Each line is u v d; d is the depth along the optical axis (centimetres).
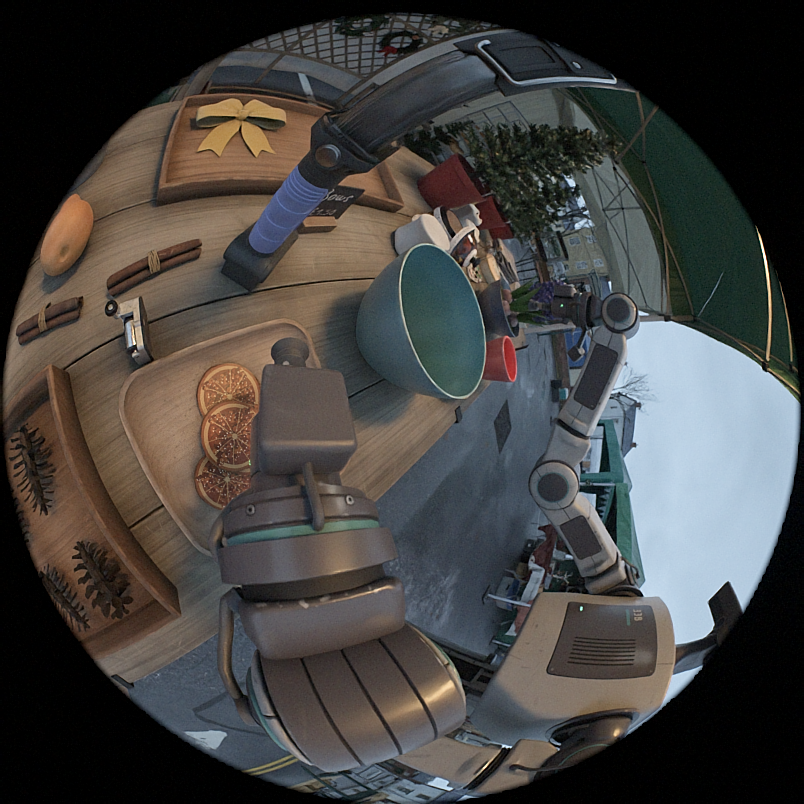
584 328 32.3
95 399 8.6
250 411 18.6
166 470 13.5
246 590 5.3
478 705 14.5
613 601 21.5
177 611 8.9
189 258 13.9
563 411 35.1
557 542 454.7
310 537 5.7
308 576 5.0
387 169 31.5
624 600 20.5
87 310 6.7
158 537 12.0
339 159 7.7
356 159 7.7
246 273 17.2
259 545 5.2
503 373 49.8
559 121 107.8
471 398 56.3
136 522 11.0
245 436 18.2
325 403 8.0
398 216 37.9
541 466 36.8
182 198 11.2
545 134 21.4
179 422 14.8
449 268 28.3
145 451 11.9
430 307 34.1
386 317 20.4
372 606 5.9
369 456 31.9
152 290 12.1
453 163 34.9
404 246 35.4
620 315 24.7
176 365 14.3
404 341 20.0
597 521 32.8
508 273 78.9
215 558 5.7
